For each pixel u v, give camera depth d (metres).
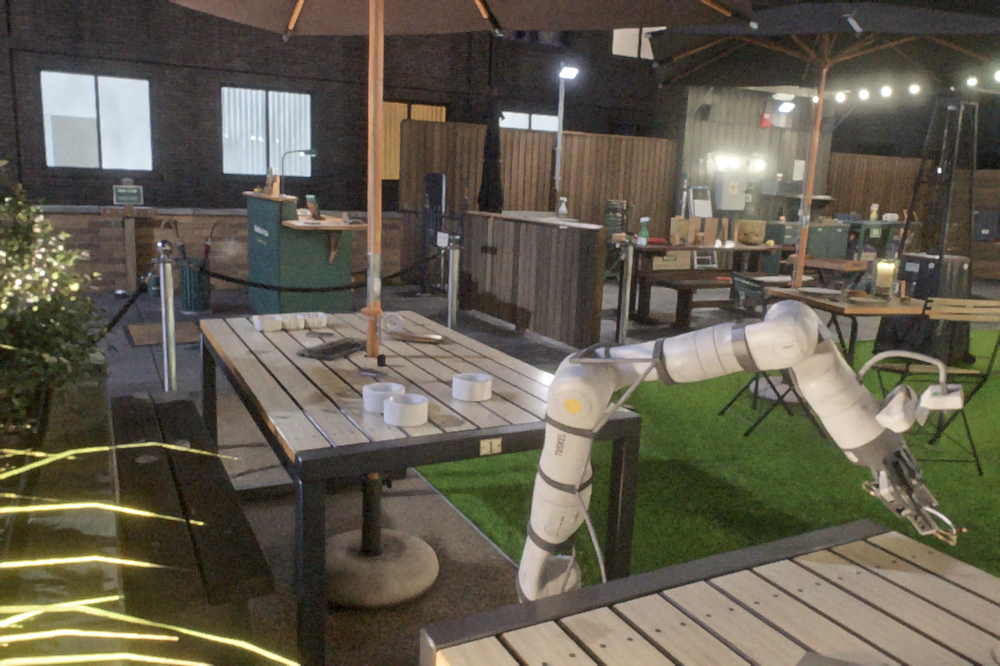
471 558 2.711
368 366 2.287
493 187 9.350
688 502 3.301
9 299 1.913
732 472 3.656
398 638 2.223
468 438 1.686
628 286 5.605
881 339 6.491
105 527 1.401
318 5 3.165
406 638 2.224
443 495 3.253
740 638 0.971
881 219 13.418
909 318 6.274
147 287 8.234
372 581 2.370
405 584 2.391
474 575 2.595
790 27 3.933
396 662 2.112
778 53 5.238
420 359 2.405
